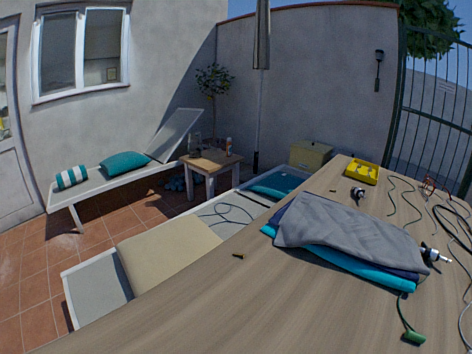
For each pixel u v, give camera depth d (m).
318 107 1.731
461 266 0.158
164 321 0.148
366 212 0.329
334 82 1.523
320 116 1.751
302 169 1.709
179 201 1.725
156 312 0.156
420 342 0.090
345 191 0.408
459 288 0.126
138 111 1.867
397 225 0.285
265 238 0.271
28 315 0.441
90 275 0.576
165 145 1.832
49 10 0.650
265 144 2.333
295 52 1.651
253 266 0.224
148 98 1.900
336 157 0.643
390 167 2.917
